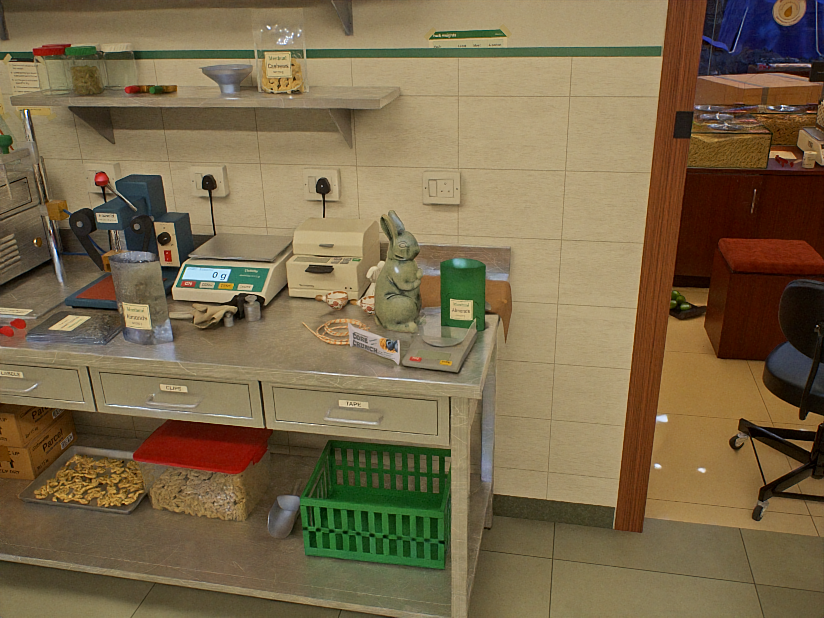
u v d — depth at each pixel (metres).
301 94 2.029
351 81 2.152
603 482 2.497
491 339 1.844
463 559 1.871
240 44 2.182
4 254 2.203
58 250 2.221
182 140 2.330
